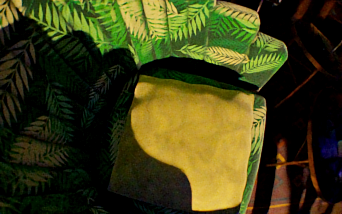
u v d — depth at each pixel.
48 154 0.221
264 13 1.286
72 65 0.278
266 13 1.288
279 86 0.924
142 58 0.456
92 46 0.297
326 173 0.311
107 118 0.506
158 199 0.276
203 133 0.309
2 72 0.113
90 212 0.249
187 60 0.510
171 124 0.317
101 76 0.385
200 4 0.280
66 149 0.289
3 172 0.096
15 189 0.106
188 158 0.286
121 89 0.509
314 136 0.375
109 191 0.361
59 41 0.213
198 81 0.471
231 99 0.351
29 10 0.119
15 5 0.091
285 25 1.212
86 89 0.354
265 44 0.328
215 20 0.312
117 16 0.281
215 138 0.303
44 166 0.203
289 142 0.770
